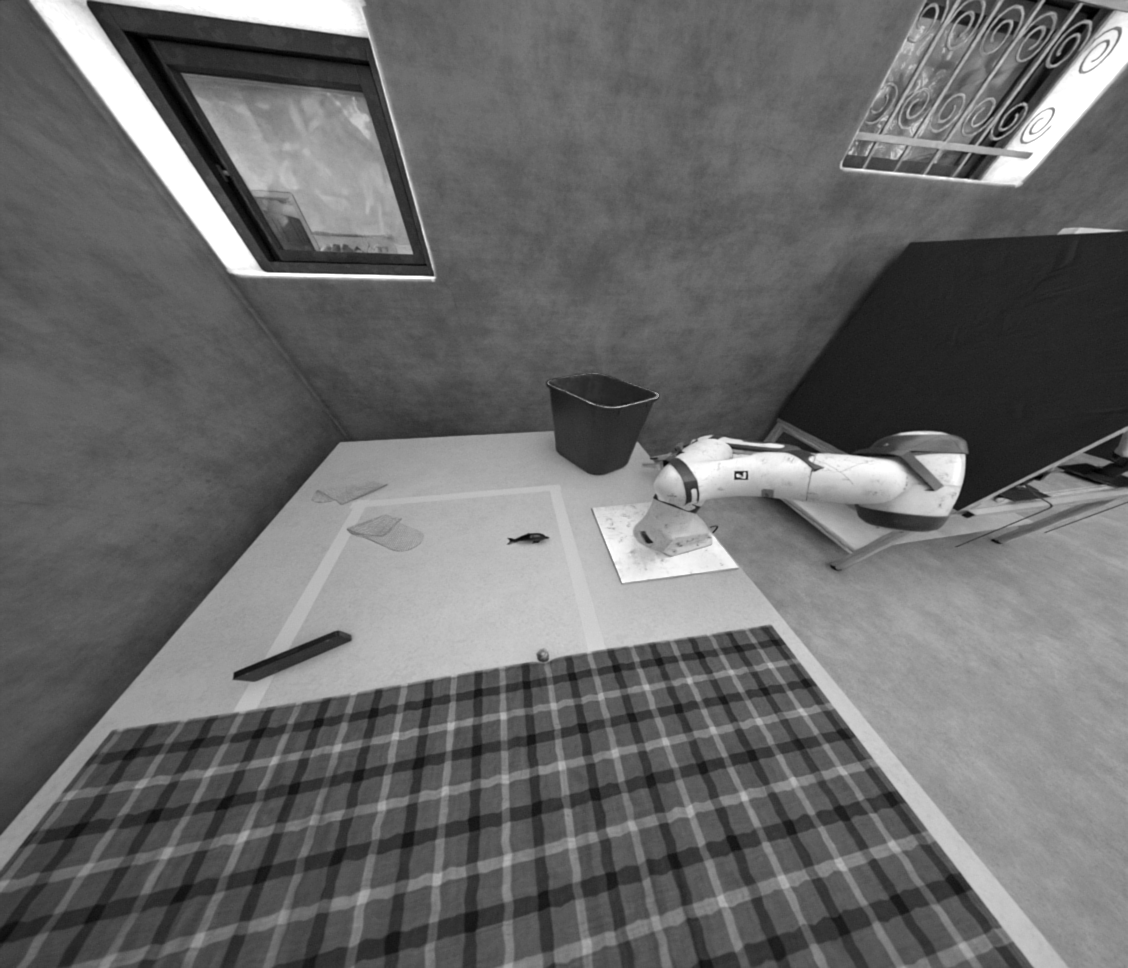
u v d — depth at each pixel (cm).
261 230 103.3
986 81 92.0
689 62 77.5
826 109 88.0
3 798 45.2
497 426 162.1
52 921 34.8
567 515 94.0
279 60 77.3
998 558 177.8
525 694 54.4
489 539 85.0
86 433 59.7
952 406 112.4
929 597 155.0
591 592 71.9
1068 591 160.1
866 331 134.9
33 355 54.4
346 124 233.5
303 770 45.6
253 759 46.5
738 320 135.9
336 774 45.3
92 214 65.5
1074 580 166.1
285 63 77.8
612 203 97.0
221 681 55.0
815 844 40.9
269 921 35.1
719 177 96.1
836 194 104.6
